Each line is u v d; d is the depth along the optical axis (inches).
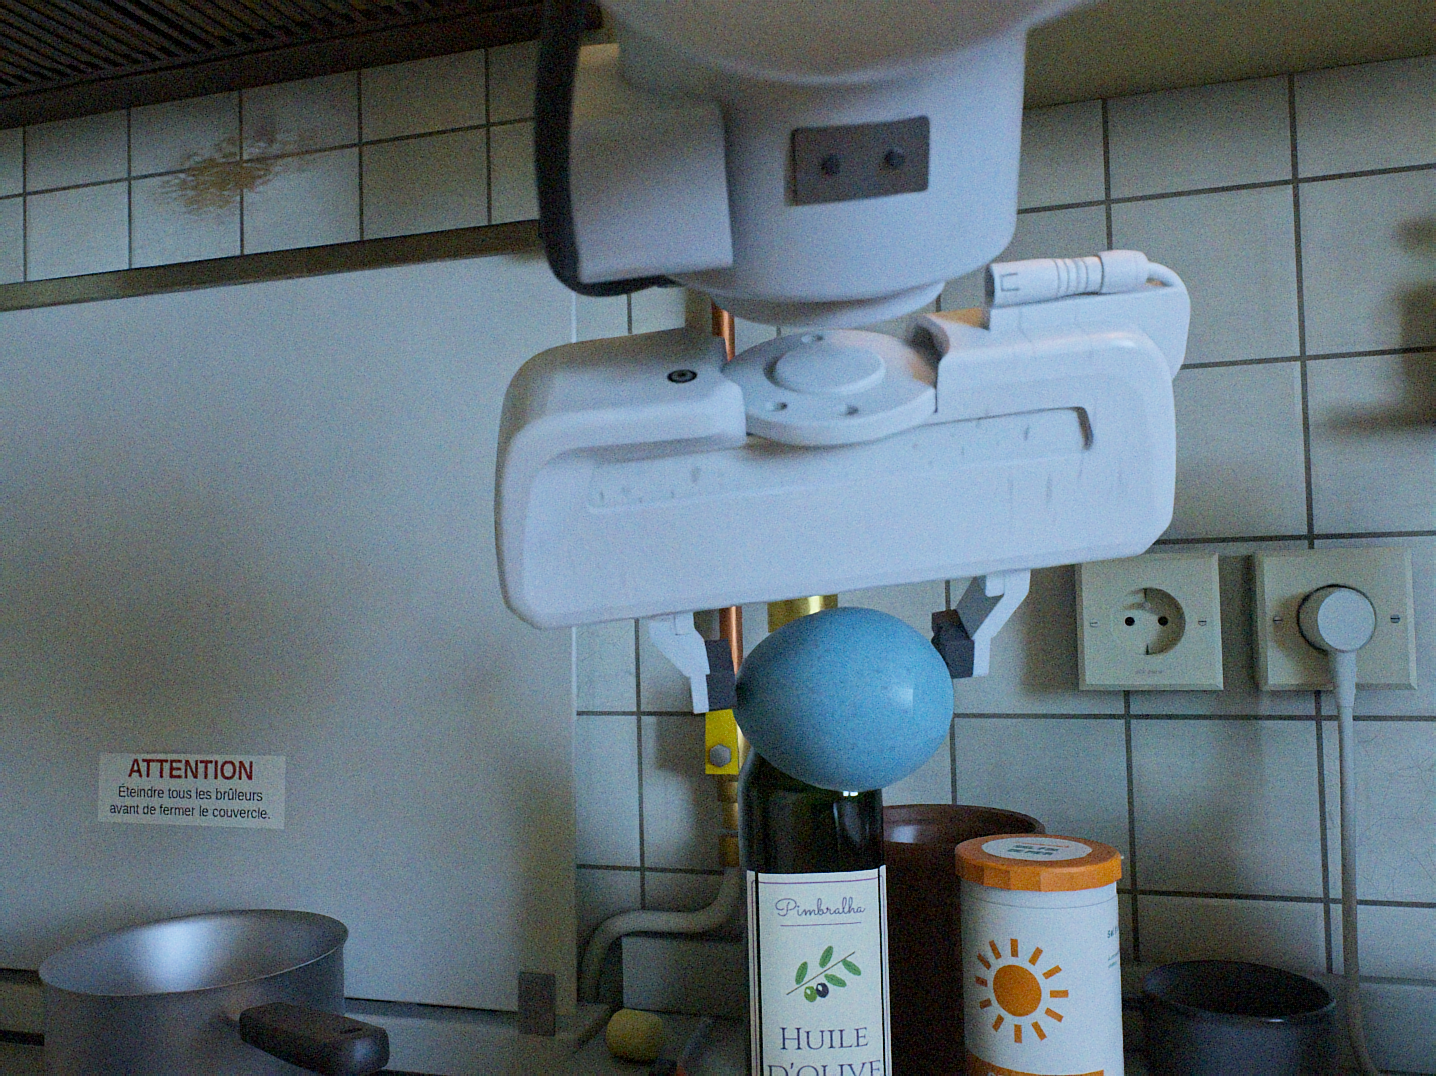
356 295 33.95
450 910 31.62
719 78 10.28
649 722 33.41
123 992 28.46
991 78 10.59
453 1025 31.39
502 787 31.47
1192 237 29.66
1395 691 28.11
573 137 10.11
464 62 35.64
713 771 30.57
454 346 32.91
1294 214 29.01
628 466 13.18
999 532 14.04
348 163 36.70
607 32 34.35
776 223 10.76
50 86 37.50
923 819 29.13
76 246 39.62
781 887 20.69
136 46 35.16
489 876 31.37
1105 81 29.28
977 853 21.18
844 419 12.51
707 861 32.82
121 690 35.23
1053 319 13.32
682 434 12.48
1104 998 20.24
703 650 15.41
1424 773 27.89
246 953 29.82
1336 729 28.45
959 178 10.81
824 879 20.70
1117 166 30.22
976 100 10.56
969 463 13.64
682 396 12.52
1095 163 30.37
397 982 31.90
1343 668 26.19
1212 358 29.46
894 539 13.93
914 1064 24.72
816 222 10.68
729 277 11.23
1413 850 27.91
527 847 31.13
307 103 37.18
